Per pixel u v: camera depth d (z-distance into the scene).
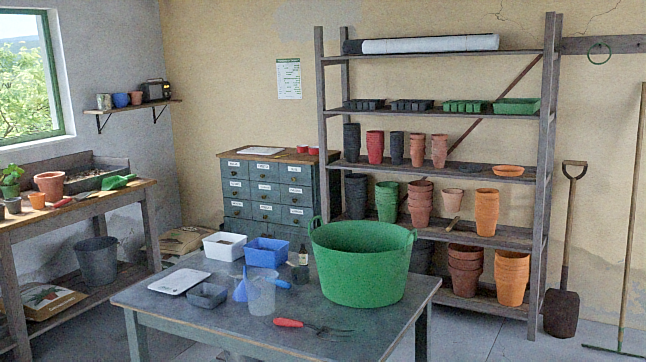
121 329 3.500
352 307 2.014
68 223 3.202
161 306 2.086
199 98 4.495
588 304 3.349
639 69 2.932
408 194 3.761
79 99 3.902
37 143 3.624
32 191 3.547
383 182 3.655
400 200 3.811
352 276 1.953
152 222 3.773
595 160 3.142
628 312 3.244
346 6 3.671
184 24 4.391
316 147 3.903
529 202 3.380
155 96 4.340
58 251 3.856
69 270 3.947
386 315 1.944
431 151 3.616
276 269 2.387
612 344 3.097
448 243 3.709
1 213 2.931
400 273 1.985
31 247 3.674
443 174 3.201
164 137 4.656
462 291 3.417
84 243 3.771
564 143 3.202
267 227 3.944
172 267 2.458
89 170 3.898
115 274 3.739
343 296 2.005
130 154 4.349
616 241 3.187
